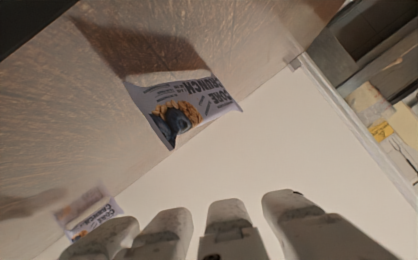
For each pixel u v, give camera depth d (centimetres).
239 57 34.3
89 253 6.9
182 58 22.3
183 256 6.6
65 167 26.8
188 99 22.5
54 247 82.5
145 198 81.1
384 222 76.3
